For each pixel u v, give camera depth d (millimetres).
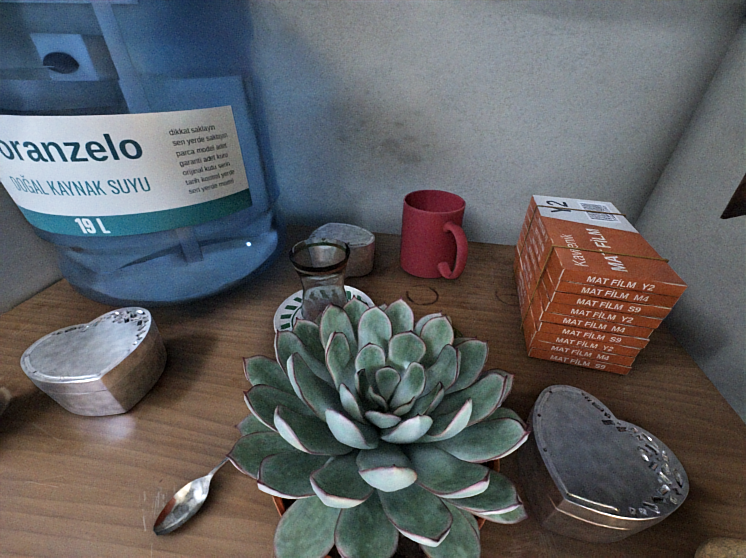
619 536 194
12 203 455
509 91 422
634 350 297
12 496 220
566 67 398
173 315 371
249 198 355
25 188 275
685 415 281
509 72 410
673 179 425
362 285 427
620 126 424
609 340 297
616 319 284
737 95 347
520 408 283
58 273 523
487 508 114
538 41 388
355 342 180
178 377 302
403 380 162
